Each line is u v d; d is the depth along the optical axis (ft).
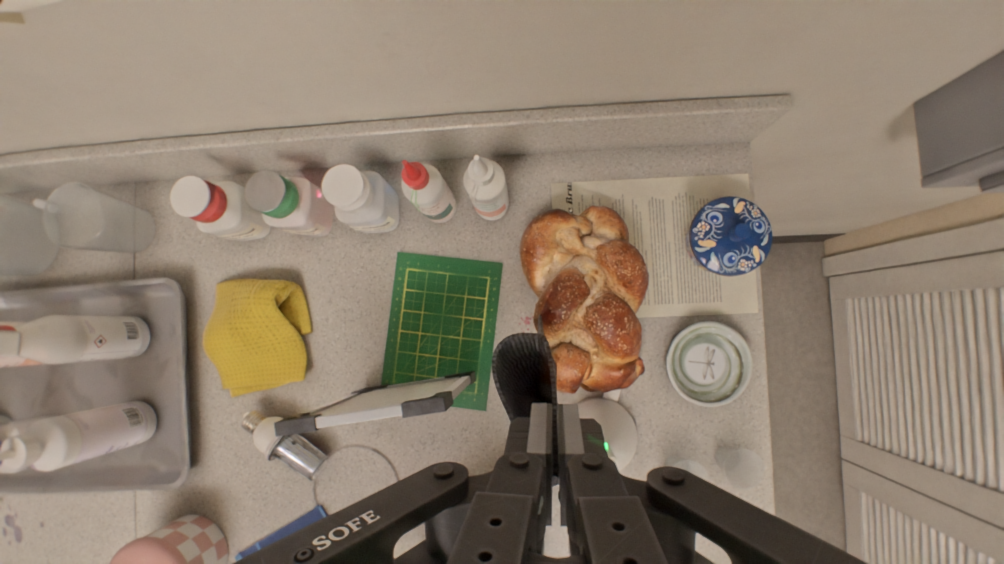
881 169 2.338
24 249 1.961
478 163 1.333
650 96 1.490
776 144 1.949
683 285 1.759
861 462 4.132
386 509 0.316
